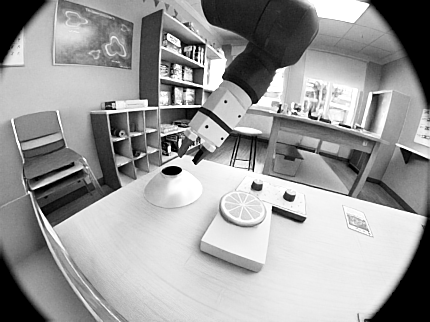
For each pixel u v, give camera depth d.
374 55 1.571
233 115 0.243
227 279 0.131
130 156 1.330
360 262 0.121
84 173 0.824
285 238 0.183
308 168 1.721
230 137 3.943
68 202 1.059
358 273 0.108
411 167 1.048
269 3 0.104
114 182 1.300
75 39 0.730
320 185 1.306
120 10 0.942
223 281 0.129
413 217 0.164
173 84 2.024
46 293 0.068
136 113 1.365
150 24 1.186
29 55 0.482
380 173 1.690
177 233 0.189
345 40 1.633
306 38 0.119
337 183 1.353
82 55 0.849
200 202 0.258
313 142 3.075
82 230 0.160
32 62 0.523
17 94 0.505
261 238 0.160
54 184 0.651
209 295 0.114
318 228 0.195
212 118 0.227
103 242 0.153
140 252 0.152
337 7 0.988
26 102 0.584
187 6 1.669
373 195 1.442
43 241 0.114
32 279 0.072
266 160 1.390
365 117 1.930
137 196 0.256
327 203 0.258
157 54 1.296
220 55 2.582
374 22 0.856
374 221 0.187
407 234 0.131
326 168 1.764
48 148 0.785
